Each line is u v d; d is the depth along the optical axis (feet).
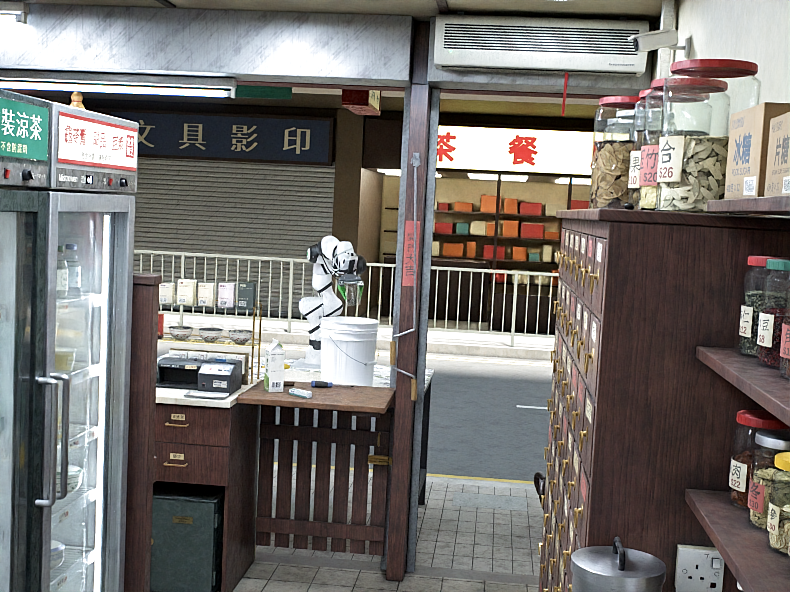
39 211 8.473
